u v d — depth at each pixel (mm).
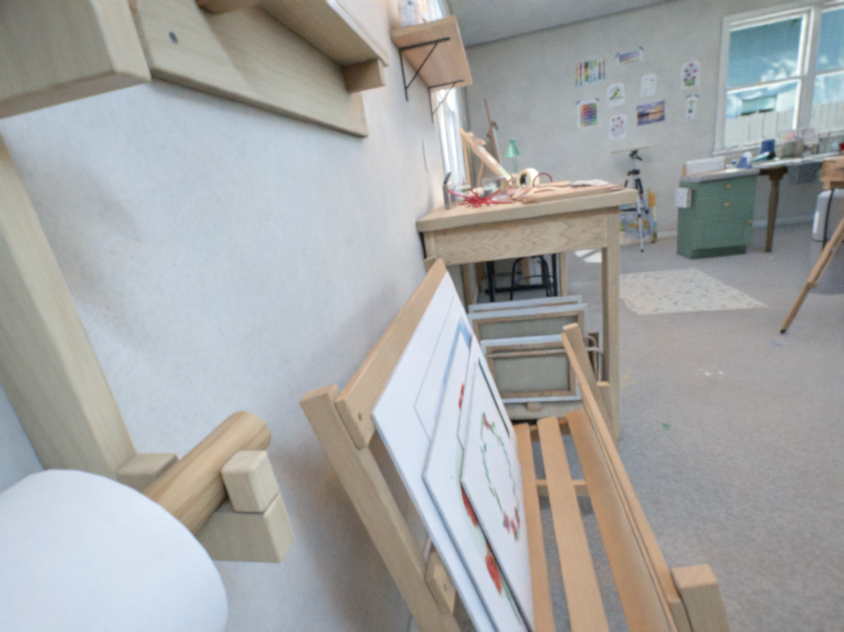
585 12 4076
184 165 367
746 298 2643
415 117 1503
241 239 438
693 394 1712
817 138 3868
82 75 158
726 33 4112
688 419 1559
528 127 4701
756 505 1151
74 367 213
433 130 1930
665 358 2044
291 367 513
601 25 4276
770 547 1028
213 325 385
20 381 217
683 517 1149
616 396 1453
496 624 478
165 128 349
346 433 359
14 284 197
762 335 2124
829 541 1020
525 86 4574
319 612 527
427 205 1588
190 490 204
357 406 364
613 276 1322
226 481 215
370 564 708
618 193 1205
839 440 1340
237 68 428
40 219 248
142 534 146
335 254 678
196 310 366
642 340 2282
